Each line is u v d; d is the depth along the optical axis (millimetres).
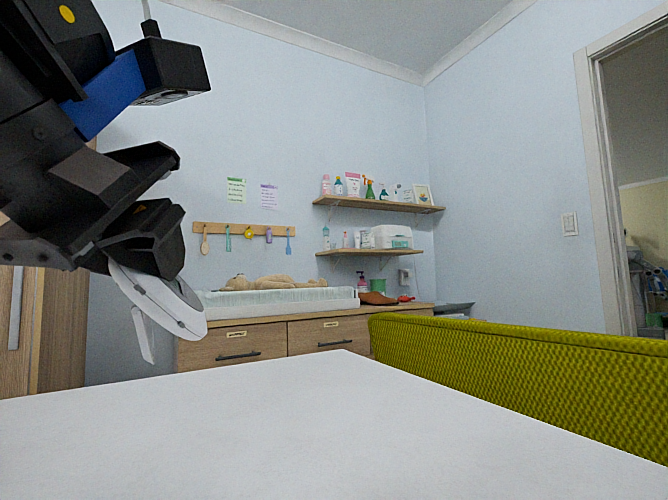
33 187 164
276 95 1990
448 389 639
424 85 2574
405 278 2254
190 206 1690
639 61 2451
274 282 1487
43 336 873
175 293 219
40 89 187
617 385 706
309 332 1395
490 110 2049
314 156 2067
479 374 981
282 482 362
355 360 884
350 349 1478
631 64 2484
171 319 212
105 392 682
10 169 157
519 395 888
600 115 1550
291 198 1961
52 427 520
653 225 5716
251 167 1866
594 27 1556
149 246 189
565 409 798
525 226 1833
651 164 4884
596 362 732
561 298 1658
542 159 1758
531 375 855
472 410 538
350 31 2067
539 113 1778
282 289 1389
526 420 496
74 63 188
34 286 865
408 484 352
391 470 378
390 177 2339
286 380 727
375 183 2270
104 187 164
